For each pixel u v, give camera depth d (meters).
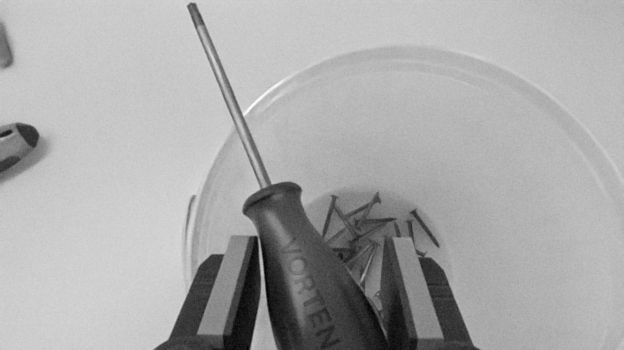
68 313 0.366
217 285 0.095
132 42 0.443
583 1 0.461
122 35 0.446
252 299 0.108
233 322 0.085
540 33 0.449
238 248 0.108
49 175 0.402
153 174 0.403
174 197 0.396
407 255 0.105
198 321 0.091
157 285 0.374
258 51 0.441
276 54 0.440
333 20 0.453
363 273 0.364
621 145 0.414
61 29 0.447
